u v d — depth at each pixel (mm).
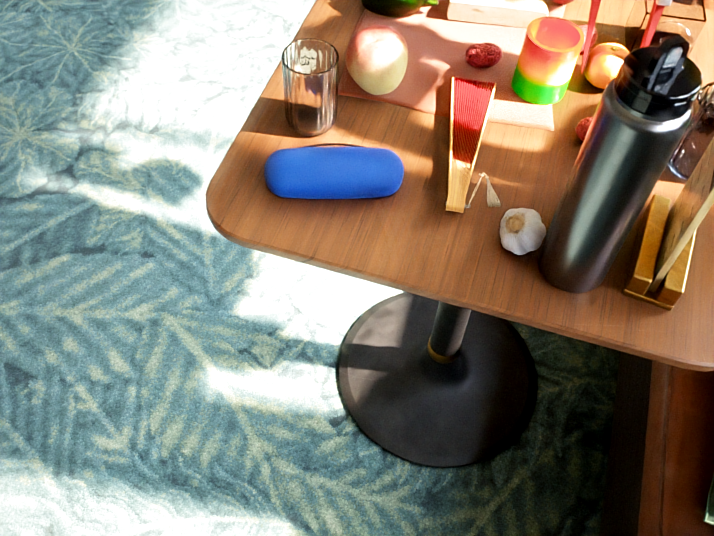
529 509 1377
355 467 1415
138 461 1411
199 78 2061
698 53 1012
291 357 1552
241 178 853
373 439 1440
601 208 660
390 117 920
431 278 778
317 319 1608
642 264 751
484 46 958
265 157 874
